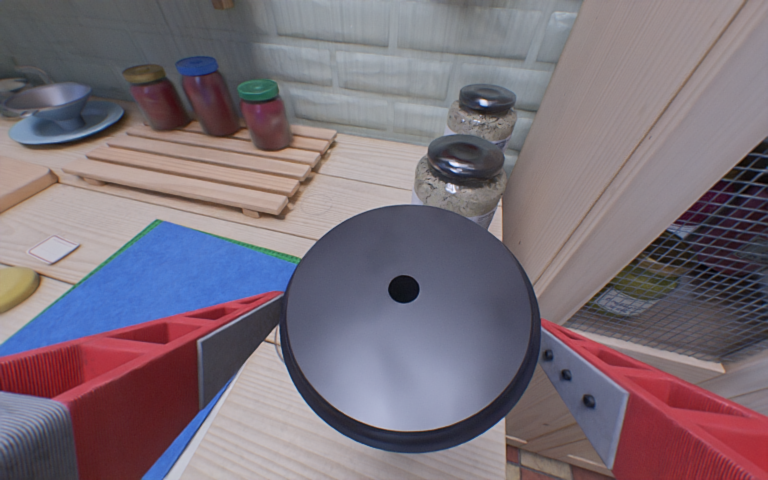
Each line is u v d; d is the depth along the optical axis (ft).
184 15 1.767
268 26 1.689
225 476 0.765
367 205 1.522
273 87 1.511
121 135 1.797
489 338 0.259
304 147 1.743
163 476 0.749
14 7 2.038
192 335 0.199
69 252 1.273
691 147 0.603
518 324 0.265
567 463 2.939
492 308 0.276
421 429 0.223
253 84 1.526
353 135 2.055
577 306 1.061
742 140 0.571
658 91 0.648
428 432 0.222
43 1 1.945
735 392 1.185
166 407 0.177
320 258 0.331
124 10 1.845
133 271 1.188
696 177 0.641
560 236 0.986
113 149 1.685
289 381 0.928
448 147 1.036
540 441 2.426
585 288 0.983
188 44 1.893
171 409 0.181
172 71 2.080
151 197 1.537
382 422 0.228
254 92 1.462
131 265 1.209
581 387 0.214
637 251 0.821
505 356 0.249
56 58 2.274
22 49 2.300
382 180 1.675
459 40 1.489
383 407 0.234
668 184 0.668
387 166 1.775
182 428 0.192
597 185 0.820
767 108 0.527
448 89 1.677
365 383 0.246
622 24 0.873
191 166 1.580
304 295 0.303
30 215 1.429
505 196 1.948
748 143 0.572
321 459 0.793
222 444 0.812
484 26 1.421
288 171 1.563
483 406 0.228
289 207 1.501
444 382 0.241
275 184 1.483
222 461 0.787
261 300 0.295
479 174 0.937
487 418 0.234
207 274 1.183
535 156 1.465
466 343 0.258
